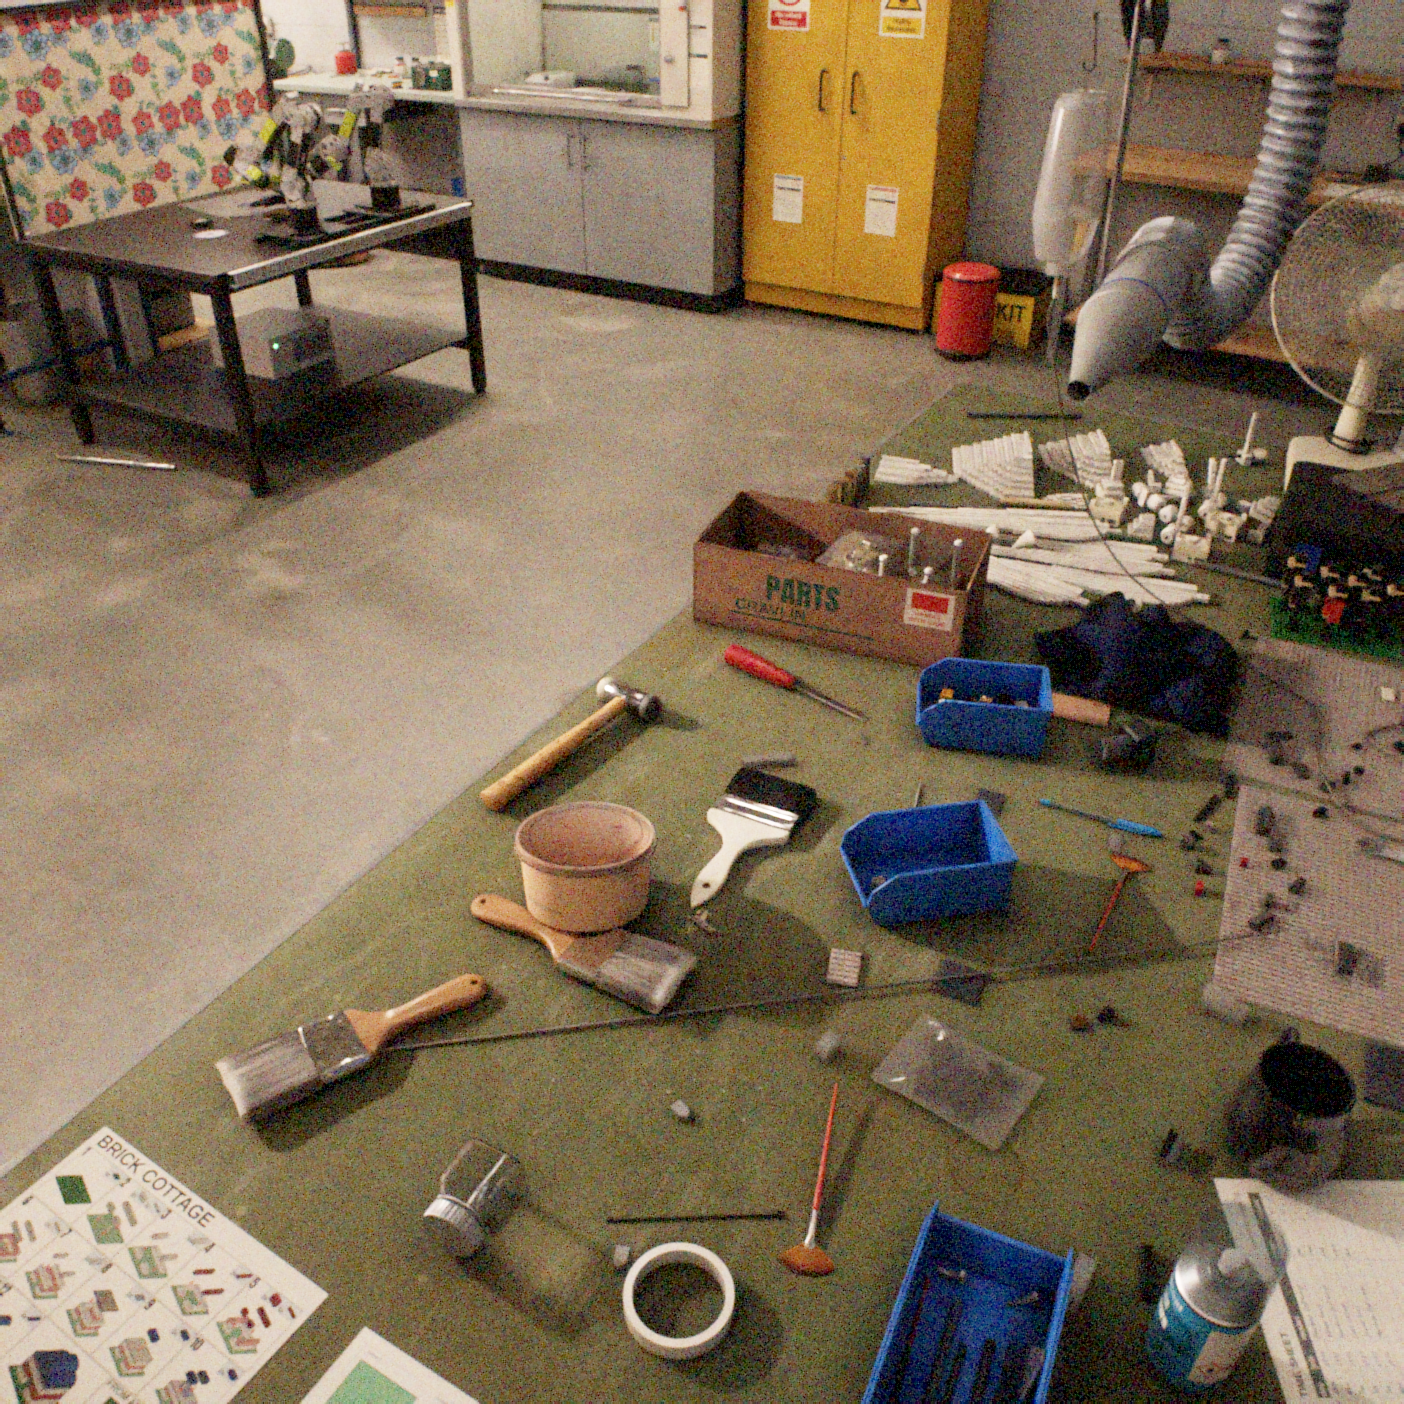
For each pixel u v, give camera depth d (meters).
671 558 3.763
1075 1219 1.027
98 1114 1.109
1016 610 1.898
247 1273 0.981
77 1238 1.003
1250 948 1.292
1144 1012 1.220
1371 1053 1.173
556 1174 1.064
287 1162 1.071
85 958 2.350
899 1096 1.135
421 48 6.780
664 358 5.352
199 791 2.791
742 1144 1.091
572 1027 1.199
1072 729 1.631
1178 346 1.846
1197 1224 1.022
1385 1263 0.987
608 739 1.608
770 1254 1.001
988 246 5.728
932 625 1.712
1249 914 1.335
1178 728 1.634
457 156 7.025
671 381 5.103
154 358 4.656
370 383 5.084
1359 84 4.488
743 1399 0.902
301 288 5.204
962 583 1.883
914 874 1.280
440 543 3.844
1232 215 5.121
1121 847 1.431
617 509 4.055
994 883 1.314
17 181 4.042
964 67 5.146
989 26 5.240
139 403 4.244
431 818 1.471
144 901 2.486
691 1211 1.035
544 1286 0.977
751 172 5.628
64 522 3.978
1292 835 1.447
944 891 1.306
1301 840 1.439
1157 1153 1.081
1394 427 4.756
